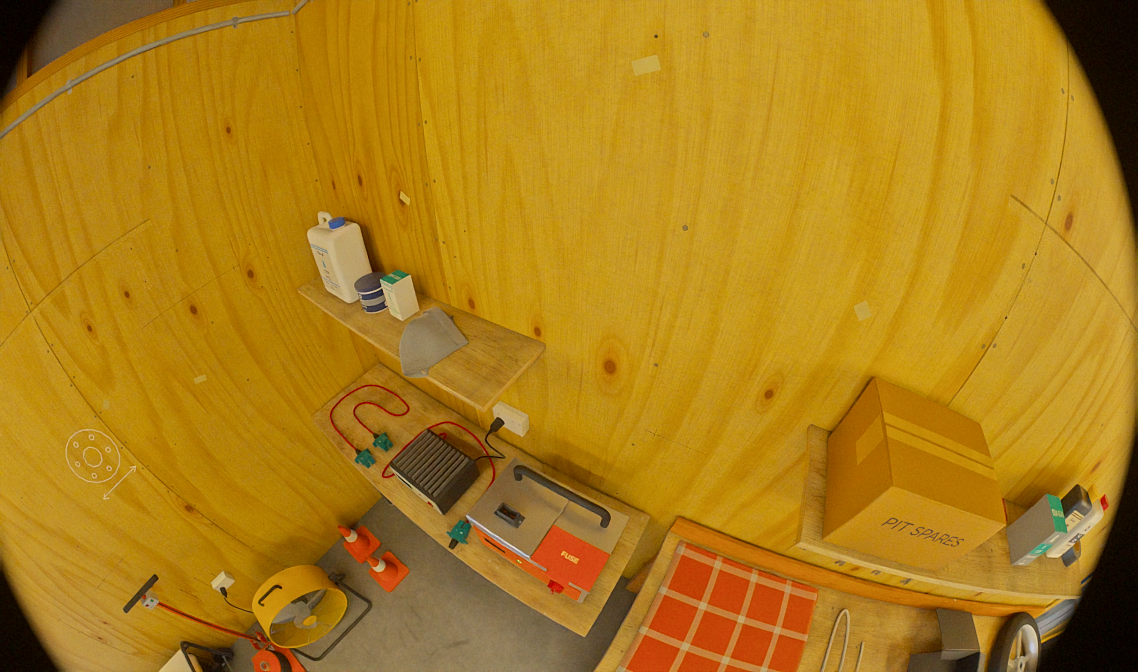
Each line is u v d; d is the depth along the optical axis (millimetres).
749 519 774
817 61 259
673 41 347
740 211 438
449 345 810
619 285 632
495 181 652
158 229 577
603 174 527
